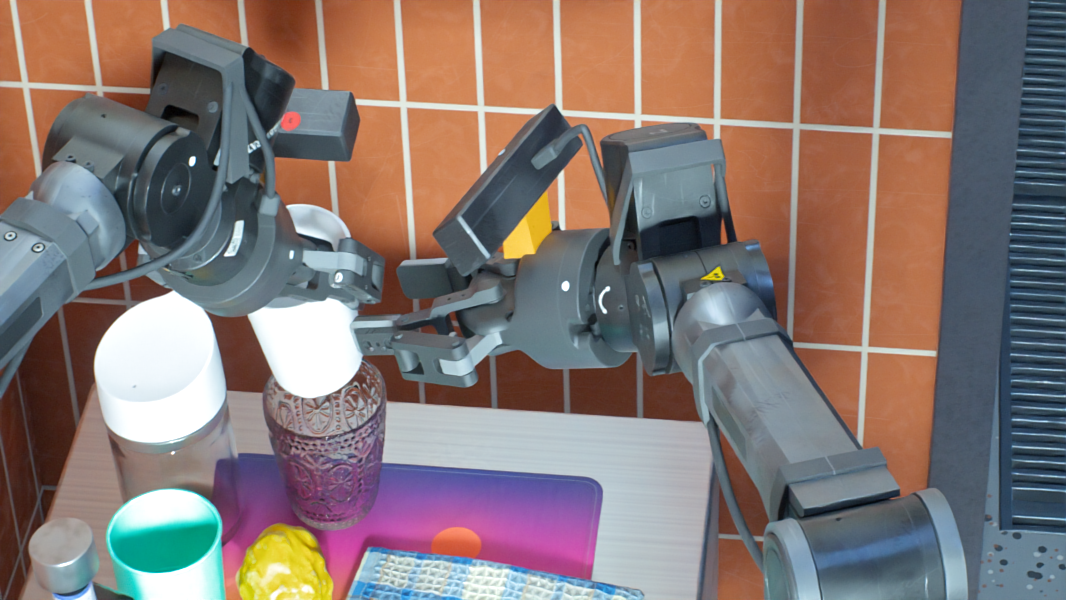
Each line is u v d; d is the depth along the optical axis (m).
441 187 2.377
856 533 1.286
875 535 1.286
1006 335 3.767
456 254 1.601
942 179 2.313
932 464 2.480
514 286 1.675
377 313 2.465
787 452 1.353
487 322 1.649
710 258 1.533
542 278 1.631
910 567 1.282
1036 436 3.625
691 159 1.558
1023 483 3.555
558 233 1.653
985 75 2.241
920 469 2.496
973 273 2.355
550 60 2.291
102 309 2.499
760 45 2.259
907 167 2.311
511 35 2.281
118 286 2.481
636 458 1.999
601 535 1.943
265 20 2.300
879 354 2.426
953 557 1.285
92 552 1.681
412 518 1.955
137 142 1.449
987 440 2.457
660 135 1.588
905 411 2.460
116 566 1.794
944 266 2.355
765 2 2.235
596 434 2.019
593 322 1.640
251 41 2.313
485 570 1.894
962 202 2.314
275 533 1.836
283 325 1.722
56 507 1.973
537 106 2.318
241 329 2.493
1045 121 4.125
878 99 2.275
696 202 1.578
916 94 2.268
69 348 2.530
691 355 1.478
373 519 1.955
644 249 1.575
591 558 1.923
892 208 2.336
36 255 1.405
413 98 2.328
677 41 2.266
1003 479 3.561
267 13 2.296
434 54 2.300
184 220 1.483
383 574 1.900
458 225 1.589
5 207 2.444
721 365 1.446
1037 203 3.977
